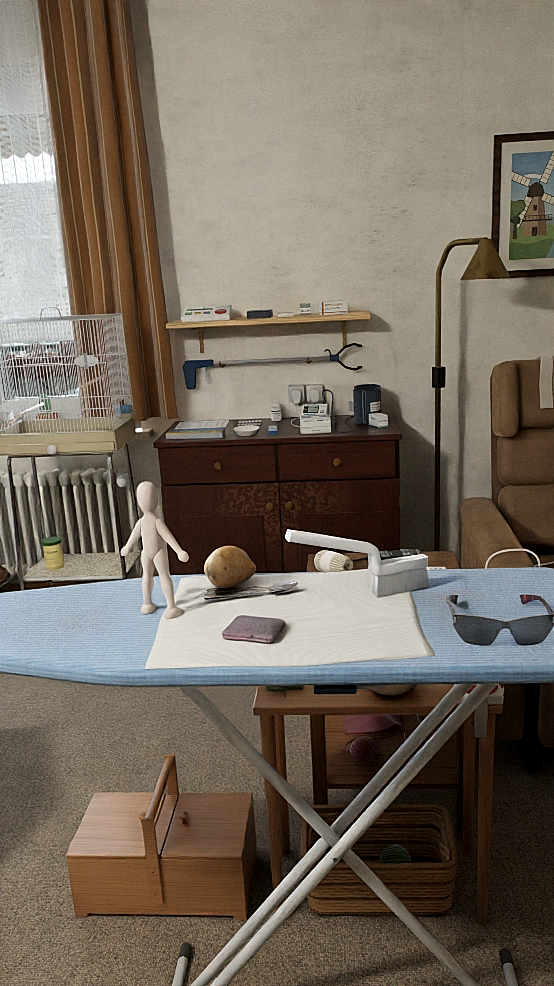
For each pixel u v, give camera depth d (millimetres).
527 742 2295
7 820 2150
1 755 2444
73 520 3414
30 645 1177
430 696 1603
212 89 2975
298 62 2928
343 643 1131
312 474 2961
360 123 2974
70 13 2765
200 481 3000
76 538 3440
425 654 1087
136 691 2774
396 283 3133
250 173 3052
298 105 2971
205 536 3059
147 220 2960
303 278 3153
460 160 2987
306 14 2881
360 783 1966
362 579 1352
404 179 3020
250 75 2952
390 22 2869
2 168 3060
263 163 3038
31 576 3025
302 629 1181
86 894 1792
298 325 3208
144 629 1210
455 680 1054
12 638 1203
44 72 2935
